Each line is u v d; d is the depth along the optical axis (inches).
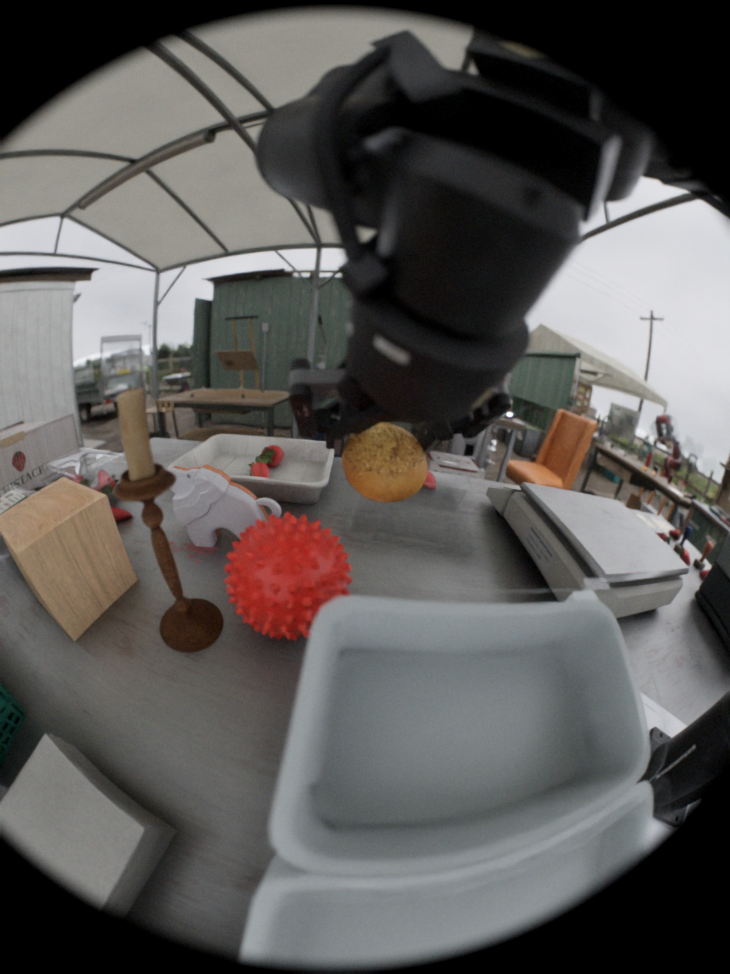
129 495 4.83
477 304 2.29
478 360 2.98
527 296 2.02
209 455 19.97
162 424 79.28
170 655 6.60
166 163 25.51
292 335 130.05
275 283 117.94
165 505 14.13
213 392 86.62
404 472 7.99
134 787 2.64
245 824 2.72
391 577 10.99
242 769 4.07
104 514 7.23
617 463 69.74
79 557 6.24
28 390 65.86
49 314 62.74
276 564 6.48
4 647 3.76
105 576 7.36
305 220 52.60
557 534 10.08
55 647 5.10
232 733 4.93
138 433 4.75
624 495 121.70
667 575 5.89
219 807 2.98
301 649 7.70
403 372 3.53
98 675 5.07
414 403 4.10
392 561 11.91
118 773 2.77
